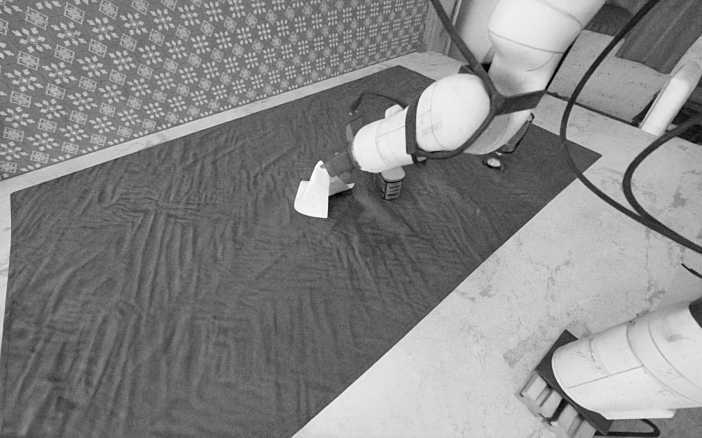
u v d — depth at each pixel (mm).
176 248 596
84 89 724
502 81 258
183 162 792
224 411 406
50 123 725
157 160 798
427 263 573
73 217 652
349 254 586
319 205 635
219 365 446
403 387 428
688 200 704
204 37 814
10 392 420
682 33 1911
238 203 686
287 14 915
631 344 291
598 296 530
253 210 671
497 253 593
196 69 853
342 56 1147
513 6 198
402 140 309
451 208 679
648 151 227
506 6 203
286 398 417
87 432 389
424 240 611
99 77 728
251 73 963
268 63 977
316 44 1044
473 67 223
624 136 896
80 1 628
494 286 542
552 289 539
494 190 722
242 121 942
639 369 283
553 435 391
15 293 526
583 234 629
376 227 638
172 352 459
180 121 918
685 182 749
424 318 499
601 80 2482
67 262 571
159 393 420
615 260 583
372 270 562
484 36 1568
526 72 232
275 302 517
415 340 474
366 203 683
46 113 709
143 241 608
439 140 253
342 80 1166
